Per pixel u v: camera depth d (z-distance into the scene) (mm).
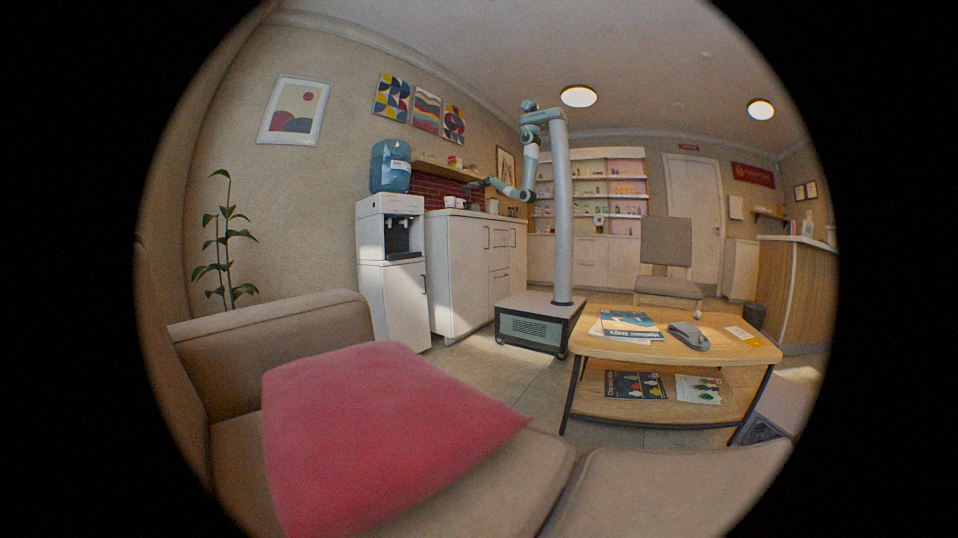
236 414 170
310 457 106
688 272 1127
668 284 1029
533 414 823
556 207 1310
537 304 1411
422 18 829
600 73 1440
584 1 550
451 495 166
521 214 3334
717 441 330
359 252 1223
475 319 1631
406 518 124
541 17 838
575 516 127
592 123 2617
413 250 1350
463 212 1405
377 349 341
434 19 864
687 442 422
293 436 119
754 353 275
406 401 224
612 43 939
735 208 1670
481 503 158
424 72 1481
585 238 2903
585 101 1967
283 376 215
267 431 117
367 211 1120
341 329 432
